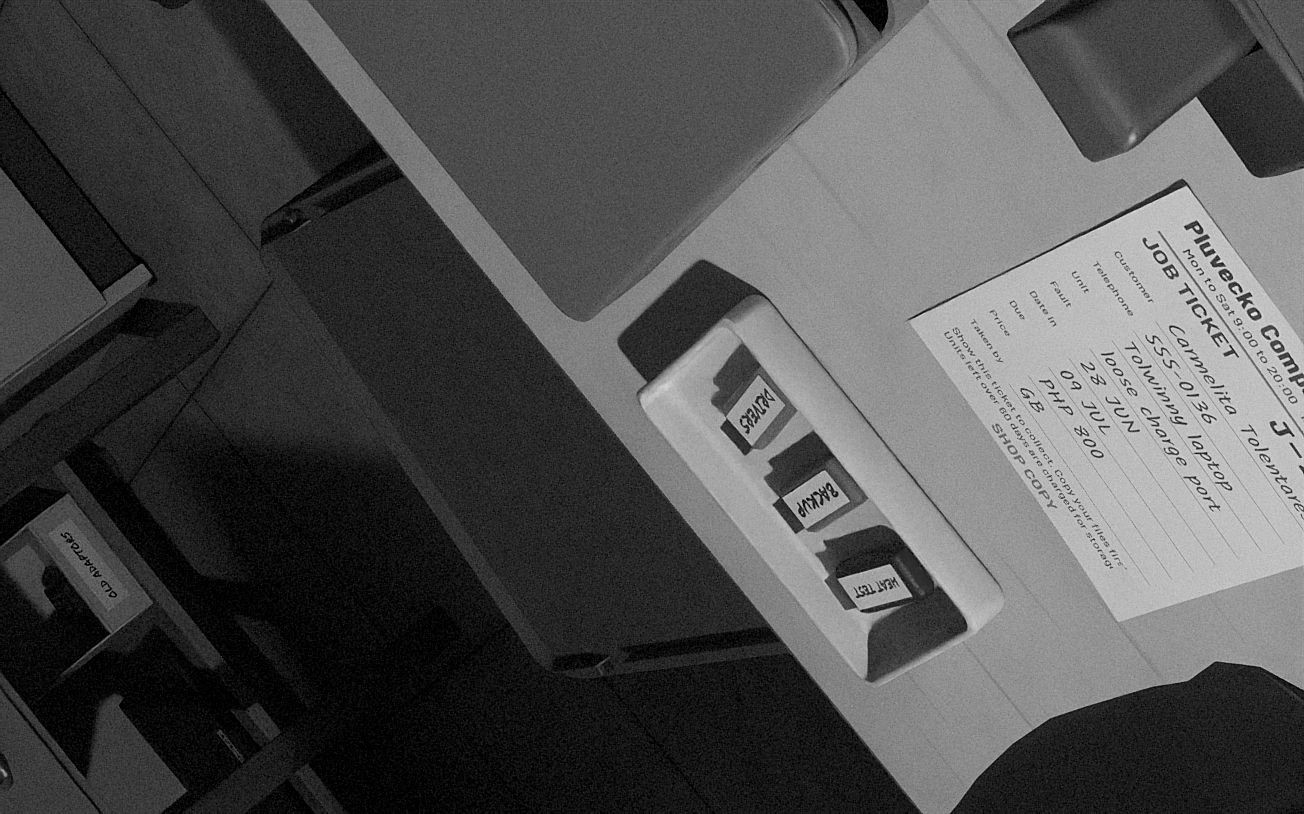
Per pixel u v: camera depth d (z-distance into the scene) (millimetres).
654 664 2302
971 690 1047
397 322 2281
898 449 992
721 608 2173
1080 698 1000
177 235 3341
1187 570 913
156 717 3773
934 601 1024
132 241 3440
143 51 3139
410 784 3789
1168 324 853
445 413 2311
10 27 3346
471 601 3338
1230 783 97
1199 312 840
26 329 3338
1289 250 799
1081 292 874
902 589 1015
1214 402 858
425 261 2192
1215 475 877
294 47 2898
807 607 1061
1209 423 866
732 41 867
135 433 3774
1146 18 550
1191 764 98
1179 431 878
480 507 2361
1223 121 579
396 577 3448
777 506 1047
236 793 3278
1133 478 907
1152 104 548
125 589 3584
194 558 3876
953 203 894
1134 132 548
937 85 867
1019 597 991
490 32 958
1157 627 944
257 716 3582
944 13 846
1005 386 928
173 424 3666
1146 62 549
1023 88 840
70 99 3340
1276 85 562
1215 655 930
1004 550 982
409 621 3493
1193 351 852
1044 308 891
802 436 1024
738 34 863
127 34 3143
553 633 2398
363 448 3310
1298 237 794
